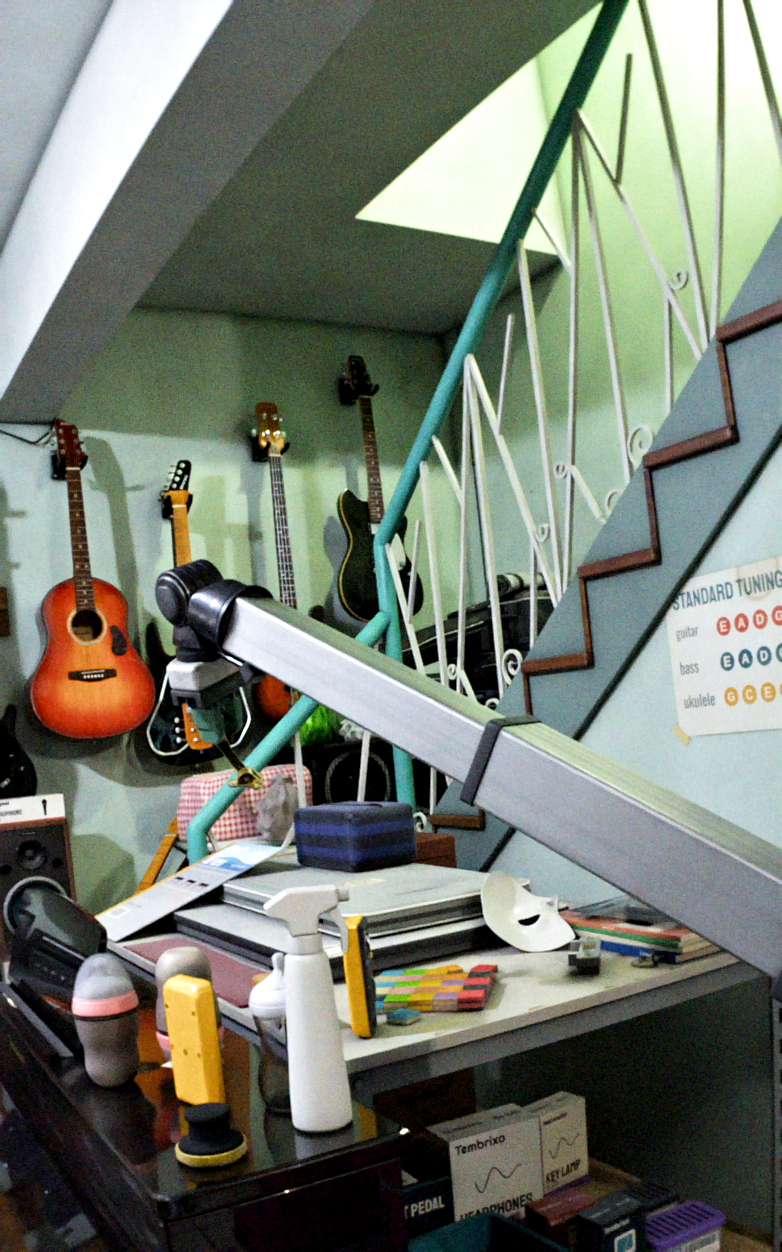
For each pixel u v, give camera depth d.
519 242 2.287
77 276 2.273
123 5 1.789
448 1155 1.687
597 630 2.153
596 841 0.932
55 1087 1.229
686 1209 1.576
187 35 1.514
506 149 3.242
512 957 1.603
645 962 1.449
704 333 1.852
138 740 3.480
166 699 3.393
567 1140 1.864
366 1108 1.054
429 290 3.579
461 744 1.024
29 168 2.466
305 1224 0.936
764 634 1.791
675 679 1.996
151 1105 1.115
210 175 1.890
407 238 3.141
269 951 1.660
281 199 2.813
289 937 1.007
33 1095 1.486
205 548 3.595
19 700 3.298
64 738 3.181
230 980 1.616
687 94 2.768
